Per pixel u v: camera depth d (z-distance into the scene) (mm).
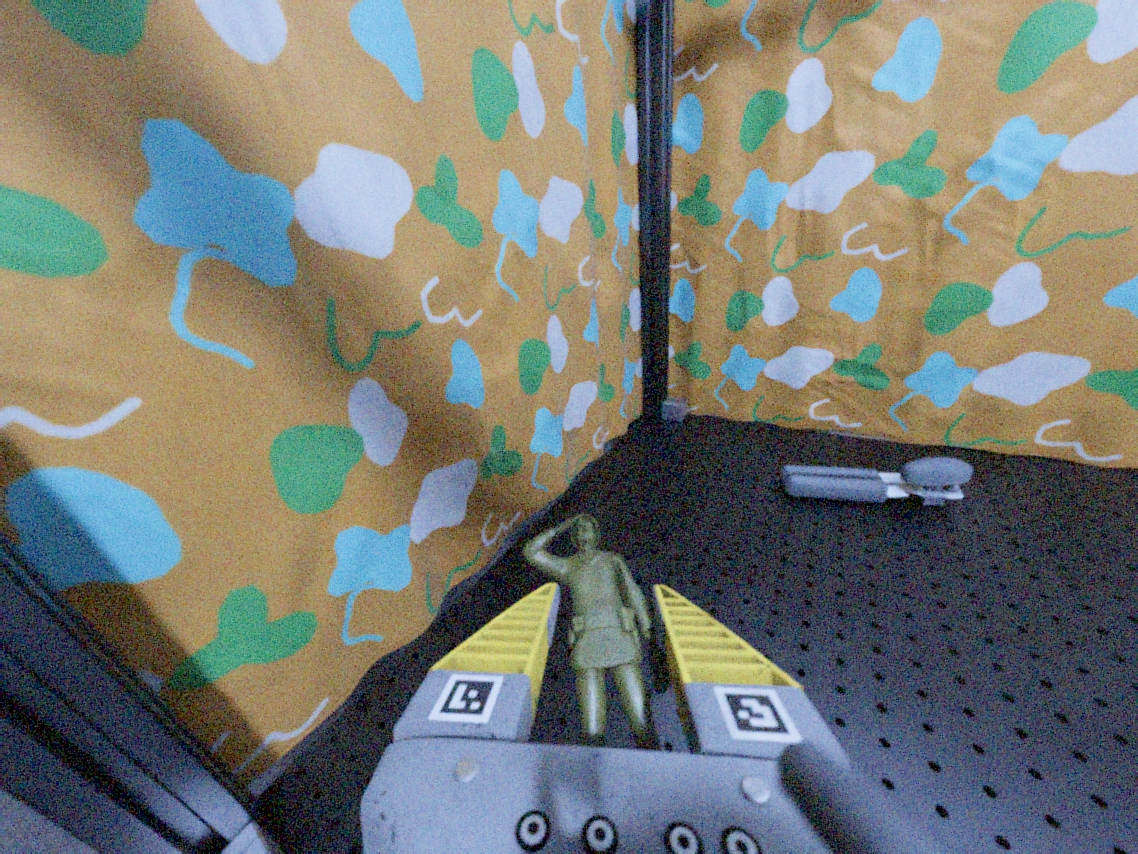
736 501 503
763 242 583
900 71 447
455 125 330
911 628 324
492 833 76
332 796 262
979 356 511
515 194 394
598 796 83
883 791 234
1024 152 419
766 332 637
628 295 662
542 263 446
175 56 185
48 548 181
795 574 387
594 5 460
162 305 199
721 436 669
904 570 378
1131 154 389
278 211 227
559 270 482
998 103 417
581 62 455
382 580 329
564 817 79
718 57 526
